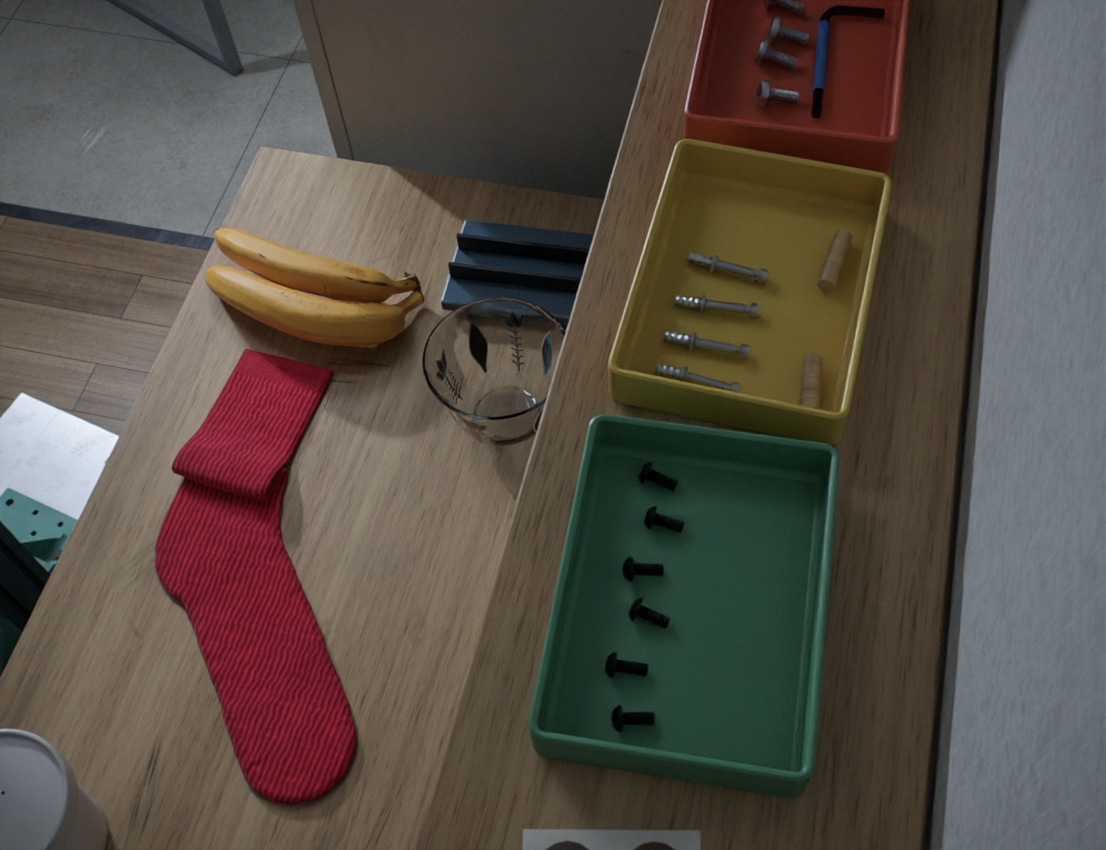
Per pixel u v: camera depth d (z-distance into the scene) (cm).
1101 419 30.8
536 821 43.3
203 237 225.7
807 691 44.7
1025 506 37.6
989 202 56.6
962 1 64.1
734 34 62.8
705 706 45.0
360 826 87.5
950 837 39.8
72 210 229.7
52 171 234.8
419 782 89.0
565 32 106.7
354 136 124.0
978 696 39.4
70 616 96.2
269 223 116.2
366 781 89.2
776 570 47.6
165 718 91.9
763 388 51.9
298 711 91.4
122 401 207.8
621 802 43.6
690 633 46.4
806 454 48.5
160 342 213.8
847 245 54.8
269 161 120.2
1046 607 32.9
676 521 48.2
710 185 57.7
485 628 47.0
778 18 61.4
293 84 245.3
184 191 231.5
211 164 234.8
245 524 99.4
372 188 118.1
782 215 56.7
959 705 42.3
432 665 93.5
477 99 115.8
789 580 47.4
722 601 47.0
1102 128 36.5
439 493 101.1
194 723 91.6
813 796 43.5
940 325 53.7
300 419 104.3
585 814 43.4
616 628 46.6
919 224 56.6
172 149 237.0
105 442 148.3
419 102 117.9
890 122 58.1
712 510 49.0
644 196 57.8
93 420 206.0
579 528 47.7
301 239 115.1
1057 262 39.4
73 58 250.4
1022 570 36.5
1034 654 33.2
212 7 232.3
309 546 98.9
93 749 90.8
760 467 49.8
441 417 104.8
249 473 100.1
